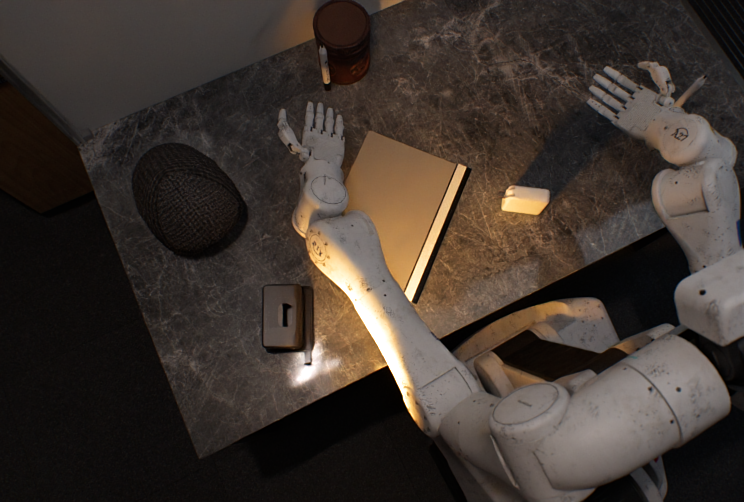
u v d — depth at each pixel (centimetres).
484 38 136.2
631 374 62.5
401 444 182.0
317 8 126.8
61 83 112.2
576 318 154.5
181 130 129.3
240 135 129.2
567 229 124.8
